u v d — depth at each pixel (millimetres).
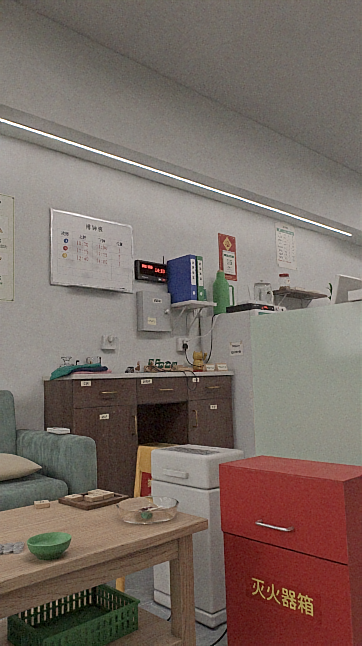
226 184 3634
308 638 1242
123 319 3233
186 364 3565
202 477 1677
